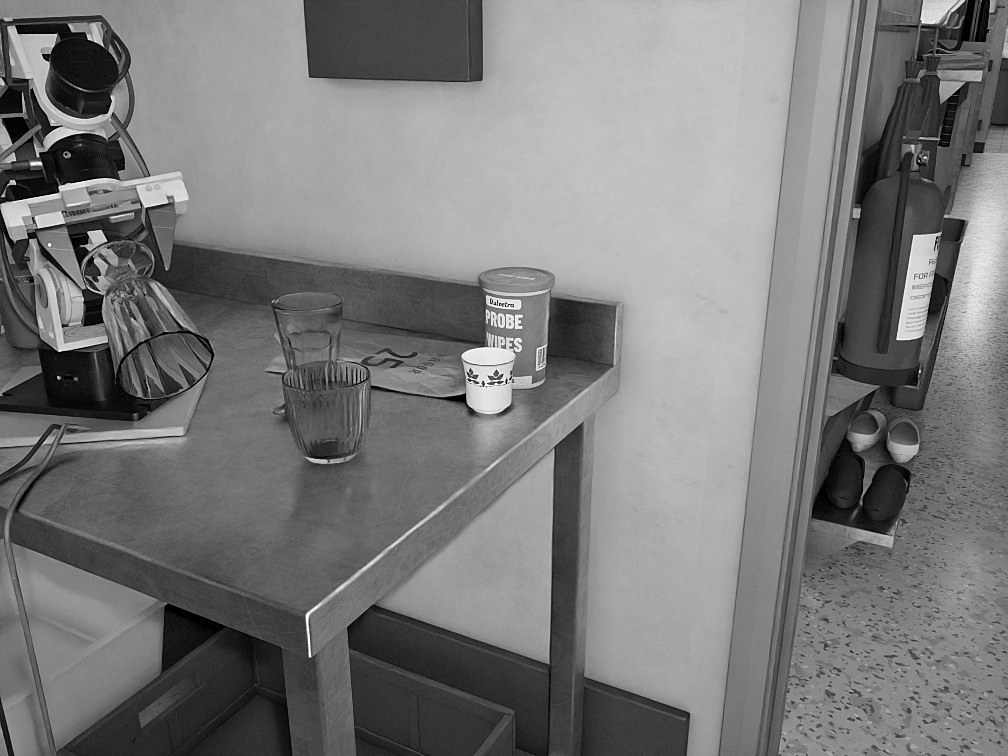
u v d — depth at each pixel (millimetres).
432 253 1257
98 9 1412
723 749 1268
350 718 767
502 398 993
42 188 996
